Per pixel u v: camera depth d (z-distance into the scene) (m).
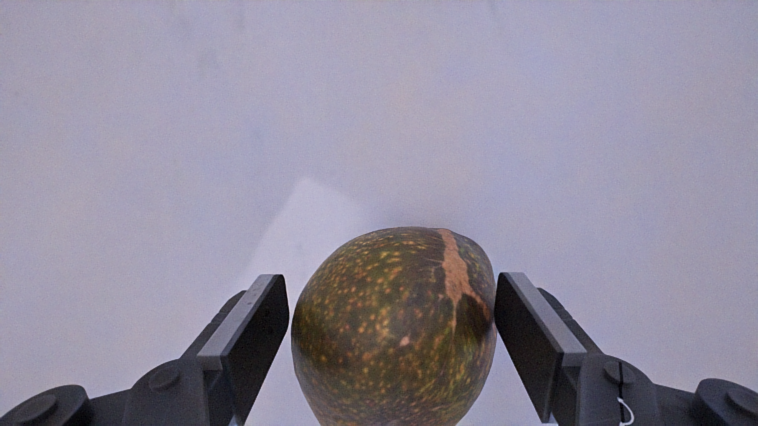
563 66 0.169
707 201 0.163
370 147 0.169
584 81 0.168
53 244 0.170
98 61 0.175
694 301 0.160
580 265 0.163
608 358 0.063
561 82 0.168
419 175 0.167
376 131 0.169
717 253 0.161
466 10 0.172
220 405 0.066
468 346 0.088
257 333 0.081
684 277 0.161
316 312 0.088
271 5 0.174
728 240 0.162
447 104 0.169
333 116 0.170
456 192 0.166
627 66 0.168
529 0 0.171
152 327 0.166
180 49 0.174
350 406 0.079
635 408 0.053
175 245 0.168
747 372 0.158
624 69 0.168
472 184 0.166
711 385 0.057
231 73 0.173
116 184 0.171
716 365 0.158
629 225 0.163
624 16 0.169
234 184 0.169
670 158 0.165
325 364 0.081
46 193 0.172
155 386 0.056
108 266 0.169
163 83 0.173
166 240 0.169
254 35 0.174
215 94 0.172
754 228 0.162
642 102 0.167
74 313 0.168
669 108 0.166
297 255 0.166
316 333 0.084
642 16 0.169
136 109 0.173
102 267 0.169
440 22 0.172
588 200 0.164
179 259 0.168
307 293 0.097
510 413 0.159
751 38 0.167
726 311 0.160
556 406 0.070
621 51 0.168
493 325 0.105
